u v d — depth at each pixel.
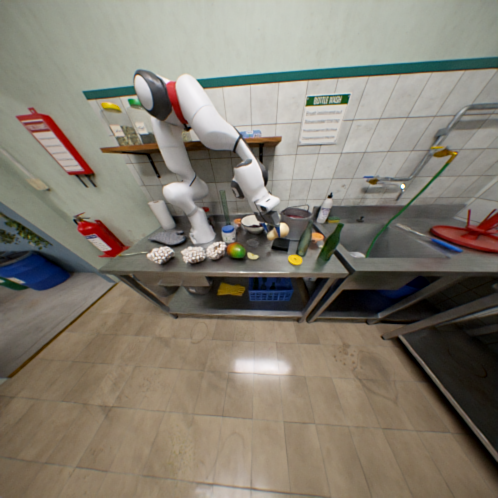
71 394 0.798
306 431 0.661
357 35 0.472
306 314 0.954
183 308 1.074
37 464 0.606
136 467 0.594
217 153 0.749
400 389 0.767
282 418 0.698
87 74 0.562
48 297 1.429
